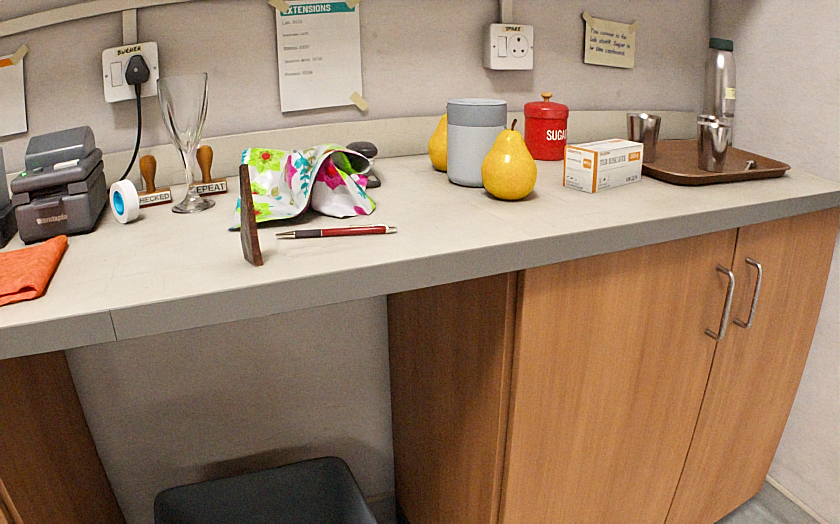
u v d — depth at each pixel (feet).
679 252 2.512
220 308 1.700
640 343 2.603
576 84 3.851
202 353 3.446
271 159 2.693
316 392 3.857
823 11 3.051
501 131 2.674
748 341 3.055
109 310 1.558
